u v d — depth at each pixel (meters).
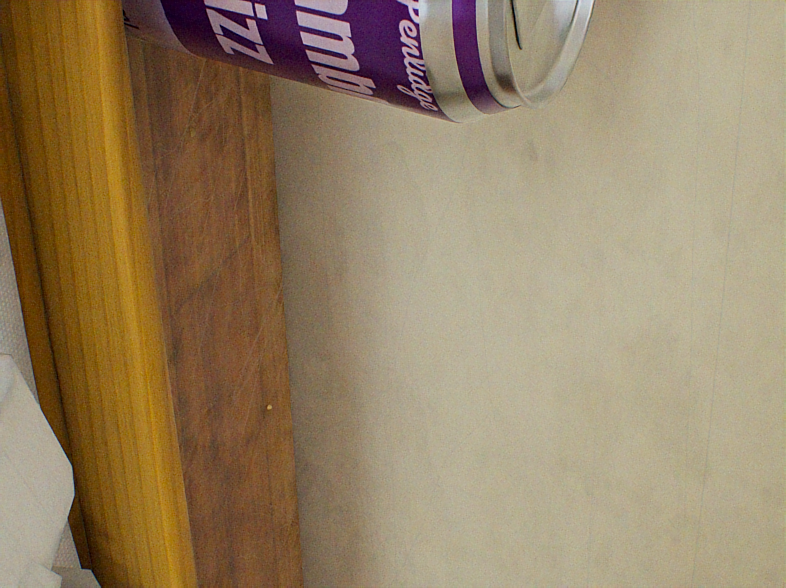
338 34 0.311
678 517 0.463
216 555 0.473
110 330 0.354
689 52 0.397
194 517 0.457
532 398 0.473
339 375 0.510
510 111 0.433
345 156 0.470
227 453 0.467
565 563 0.494
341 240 0.485
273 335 0.478
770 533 0.448
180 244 0.421
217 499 0.467
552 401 0.469
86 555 0.399
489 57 0.303
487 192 0.449
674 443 0.452
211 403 0.453
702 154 0.407
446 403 0.491
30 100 0.333
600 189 0.429
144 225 0.344
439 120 0.446
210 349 0.446
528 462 0.484
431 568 0.526
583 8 0.339
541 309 0.457
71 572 0.055
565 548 0.492
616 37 0.406
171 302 0.423
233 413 0.465
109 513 0.387
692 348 0.435
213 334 0.446
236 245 0.448
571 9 0.335
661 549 0.472
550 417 0.472
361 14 0.305
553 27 0.328
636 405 0.454
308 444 0.531
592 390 0.460
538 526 0.494
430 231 0.465
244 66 0.343
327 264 0.492
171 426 0.371
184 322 0.431
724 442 0.443
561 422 0.471
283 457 0.500
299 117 0.472
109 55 0.319
